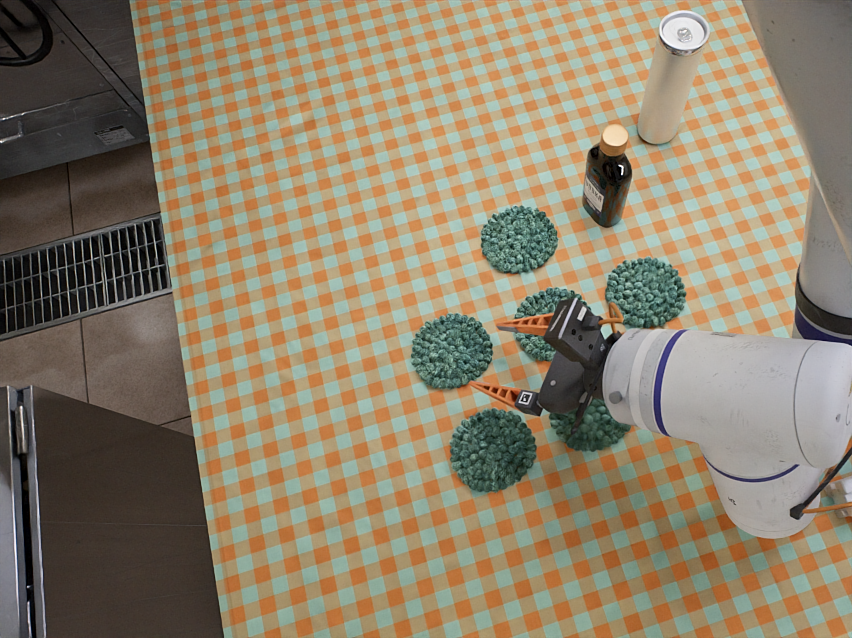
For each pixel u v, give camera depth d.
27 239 1.734
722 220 0.747
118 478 0.772
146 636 0.735
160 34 0.857
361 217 0.760
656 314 0.705
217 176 0.783
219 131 0.804
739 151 0.777
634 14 0.849
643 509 0.645
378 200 0.767
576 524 0.642
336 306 0.724
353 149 0.791
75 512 0.683
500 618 0.616
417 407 0.684
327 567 0.634
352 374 0.698
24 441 0.647
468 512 0.648
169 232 0.759
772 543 0.632
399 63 0.832
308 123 0.805
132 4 0.875
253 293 0.731
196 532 0.906
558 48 0.833
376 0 0.867
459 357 0.693
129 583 0.734
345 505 0.653
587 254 0.737
